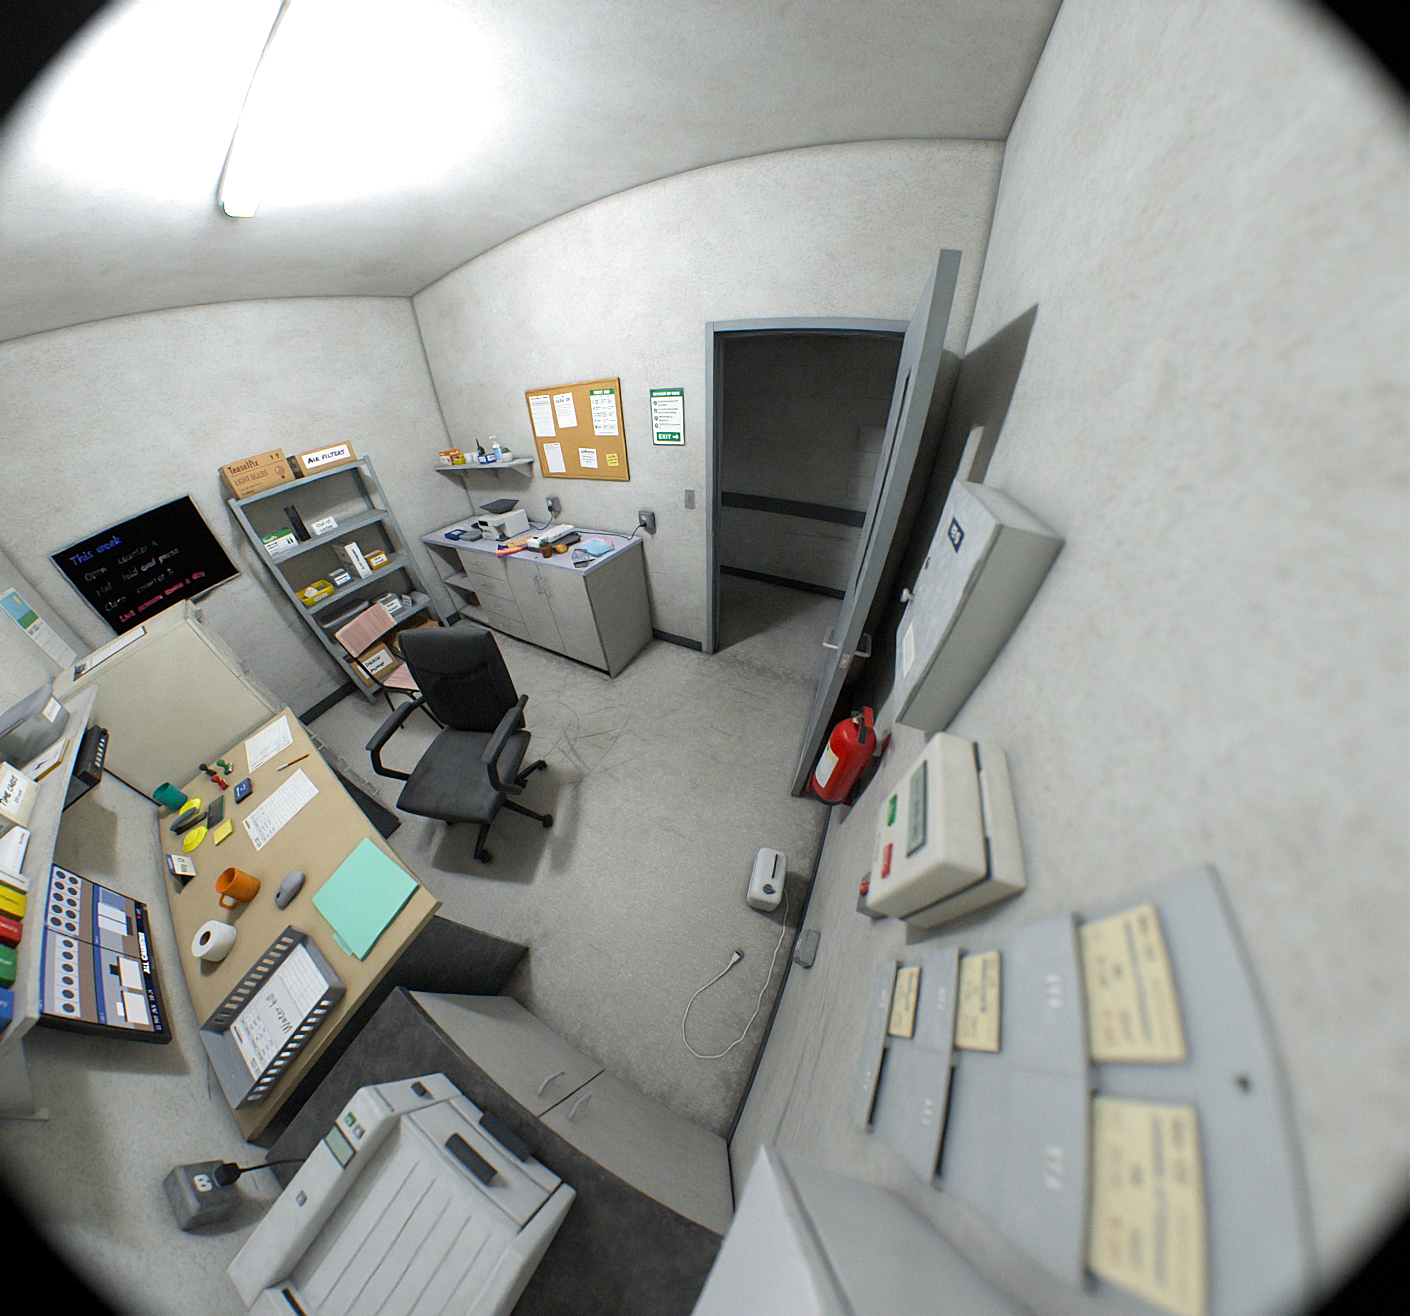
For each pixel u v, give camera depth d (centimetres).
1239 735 11.2
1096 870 18.5
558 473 221.0
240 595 144.9
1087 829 20.8
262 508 144.4
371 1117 26.6
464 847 147.6
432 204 86.0
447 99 42.1
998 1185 10.8
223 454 116.0
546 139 67.1
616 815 166.4
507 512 231.9
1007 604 41.0
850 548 303.9
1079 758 24.4
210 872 61.7
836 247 96.8
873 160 72.7
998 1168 11.7
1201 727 13.8
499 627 276.3
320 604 171.4
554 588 207.3
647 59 42.3
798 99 55.4
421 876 133.8
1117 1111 8.2
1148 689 18.7
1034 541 35.2
